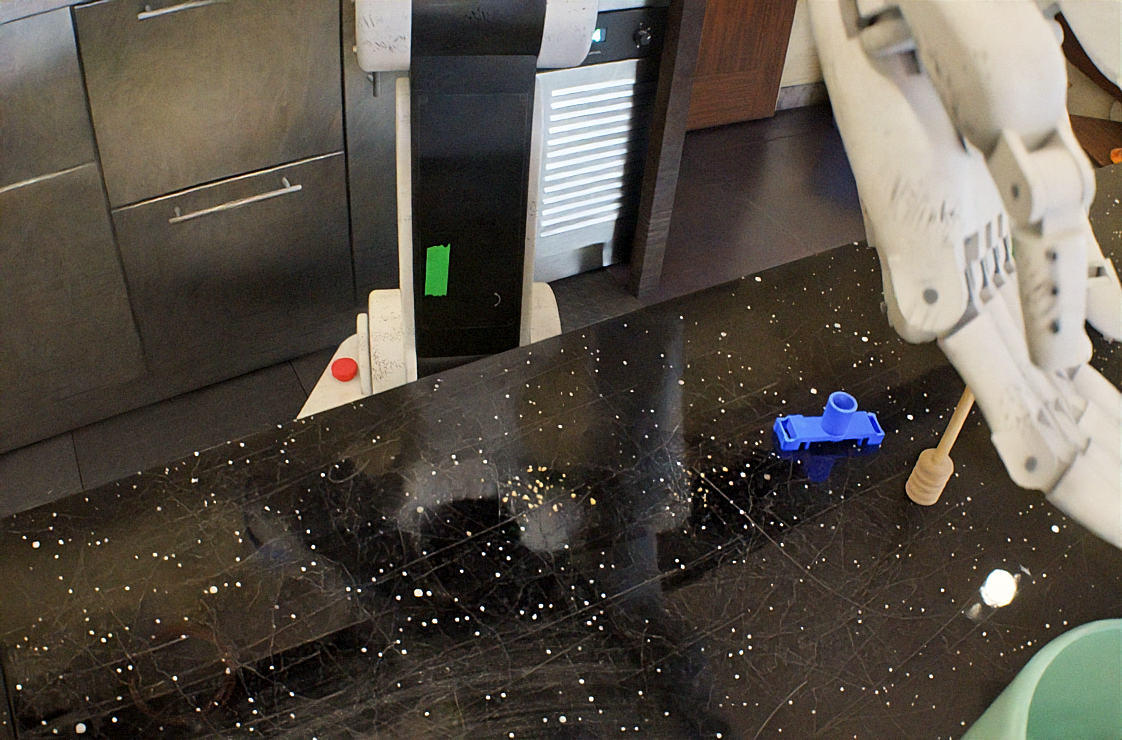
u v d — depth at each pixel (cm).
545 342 54.4
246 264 158.4
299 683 36.0
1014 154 13.9
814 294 60.8
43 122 119.7
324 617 38.7
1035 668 22.1
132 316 150.9
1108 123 227.2
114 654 35.5
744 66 276.1
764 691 38.0
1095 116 305.5
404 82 77.2
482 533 43.3
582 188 192.4
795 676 38.6
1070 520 46.9
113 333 150.3
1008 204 14.7
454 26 68.8
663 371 53.4
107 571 38.7
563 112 176.6
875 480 48.2
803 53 294.1
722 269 226.3
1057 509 47.5
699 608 41.1
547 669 38.0
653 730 36.2
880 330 58.6
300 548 41.4
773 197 256.9
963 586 43.0
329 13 136.9
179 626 37.2
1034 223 14.4
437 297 87.3
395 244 174.9
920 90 18.0
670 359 54.3
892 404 53.1
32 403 148.0
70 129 123.3
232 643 37.0
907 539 45.2
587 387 51.8
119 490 42.5
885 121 18.4
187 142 137.0
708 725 36.5
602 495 45.8
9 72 111.5
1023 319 15.4
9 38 108.3
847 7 18.9
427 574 41.2
